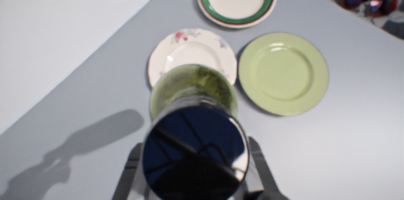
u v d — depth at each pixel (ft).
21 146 1.778
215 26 2.087
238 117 1.821
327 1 2.151
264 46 1.942
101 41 2.010
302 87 1.859
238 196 0.235
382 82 1.894
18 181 1.701
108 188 1.672
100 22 1.861
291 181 1.668
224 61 1.910
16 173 1.718
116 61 1.992
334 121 1.799
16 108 1.755
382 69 1.929
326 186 1.654
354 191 1.643
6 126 1.796
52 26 1.549
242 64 1.883
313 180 1.668
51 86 1.881
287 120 1.808
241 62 1.888
